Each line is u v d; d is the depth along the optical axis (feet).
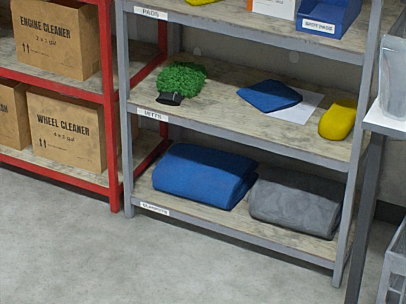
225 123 9.324
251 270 9.929
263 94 9.819
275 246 9.823
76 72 10.048
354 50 8.025
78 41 9.771
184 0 8.908
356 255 8.372
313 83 10.146
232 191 10.109
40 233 10.442
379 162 7.676
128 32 11.096
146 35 10.985
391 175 10.350
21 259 10.020
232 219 10.121
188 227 10.597
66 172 10.896
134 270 9.893
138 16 10.884
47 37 10.007
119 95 9.708
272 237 9.844
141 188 10.626
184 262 10.030
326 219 9.621
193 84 9.767
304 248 9.684
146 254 10.141
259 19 8.580
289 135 9.136
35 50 10.230
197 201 10.337
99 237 10.398
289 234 9.896
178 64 10.136
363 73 8.087
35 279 9.727
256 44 10.272
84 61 9.969
